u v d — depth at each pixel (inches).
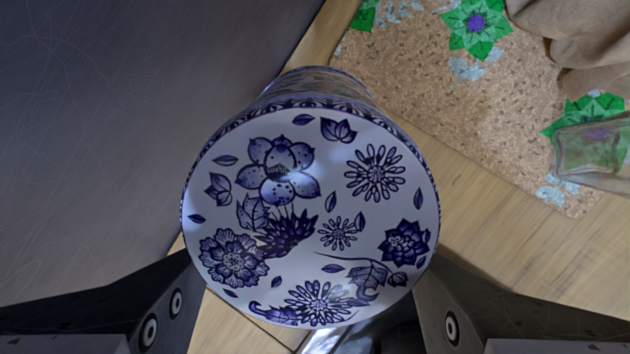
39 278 7.86
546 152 11.79
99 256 9.63
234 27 8.49
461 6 11.75
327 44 12.62
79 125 6.07
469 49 11.84
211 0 7.11
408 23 12.05
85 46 5.23
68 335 2.62
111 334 2.63
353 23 12.32
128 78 6.40
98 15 5.11
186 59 7.59
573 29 9.44
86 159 6.76
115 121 6.81
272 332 14.02
